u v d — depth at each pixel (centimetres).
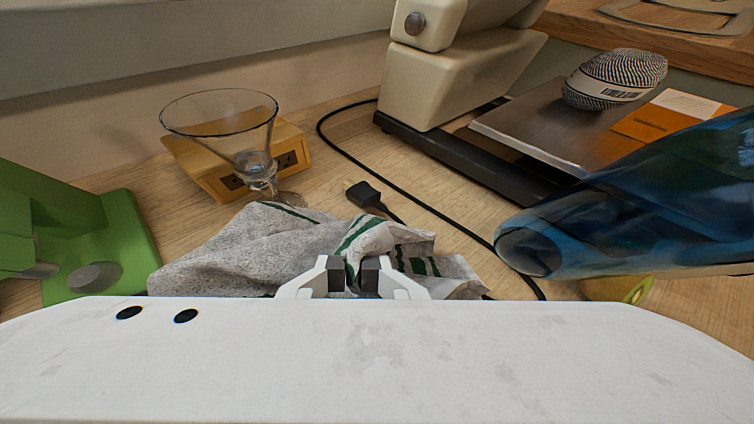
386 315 7.0
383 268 11.2
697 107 21.0
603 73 23.0
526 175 27.2
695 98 22.2
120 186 27.9
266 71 32.1
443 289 13.5
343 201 28.0
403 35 23.9
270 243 18.4
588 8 40.3
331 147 34.5
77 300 7.6
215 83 29.4
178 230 24.5
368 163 32.6
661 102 21.3
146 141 29.9
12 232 14.0
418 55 24.3
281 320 6.8
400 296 8.9
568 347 6.0
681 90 34.1
